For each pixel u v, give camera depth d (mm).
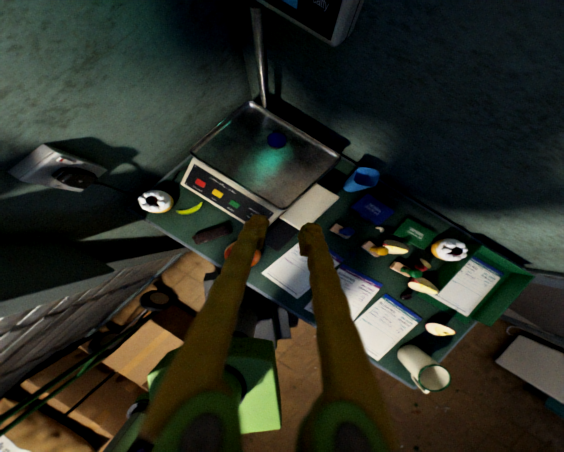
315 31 211
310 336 1214
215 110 491
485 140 294
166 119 407
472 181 379
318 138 553
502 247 528
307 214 448
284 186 428
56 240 425
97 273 405
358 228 525
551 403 1111
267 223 156
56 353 986
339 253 519
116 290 888
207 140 429
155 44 290
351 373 55
